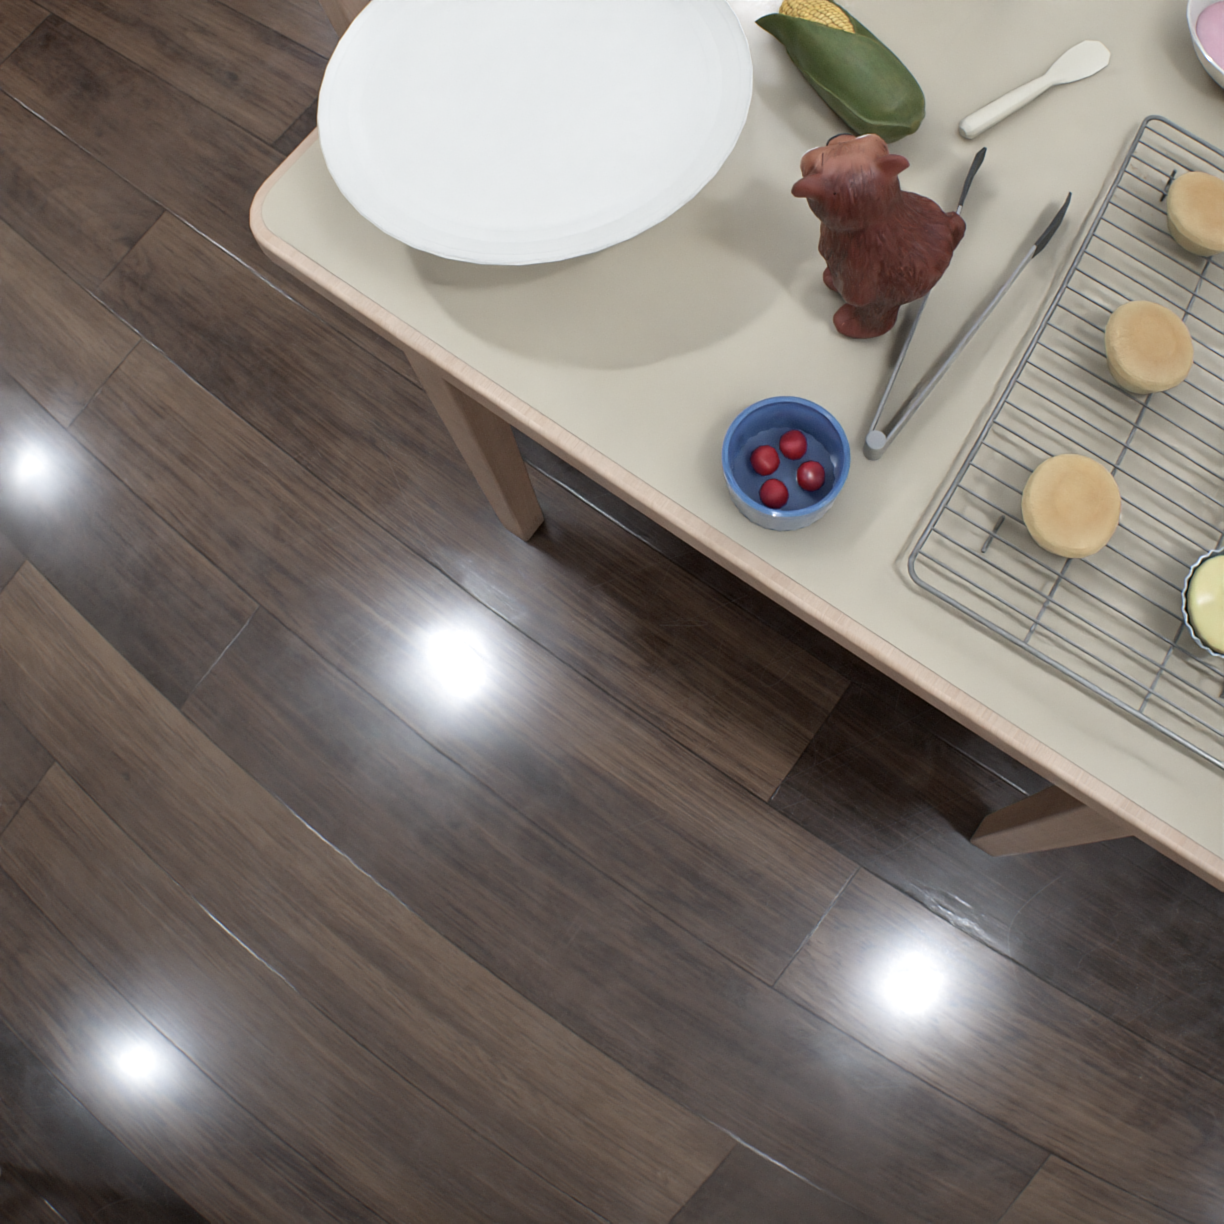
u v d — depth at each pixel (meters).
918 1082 1.178
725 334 0.755
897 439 0.716
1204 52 0.767
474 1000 1.268
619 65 0.745
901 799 1.321
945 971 1.231
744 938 1.273
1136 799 0.613
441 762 1.388
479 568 1.482
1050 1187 1.097
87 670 1.468
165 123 1.827
